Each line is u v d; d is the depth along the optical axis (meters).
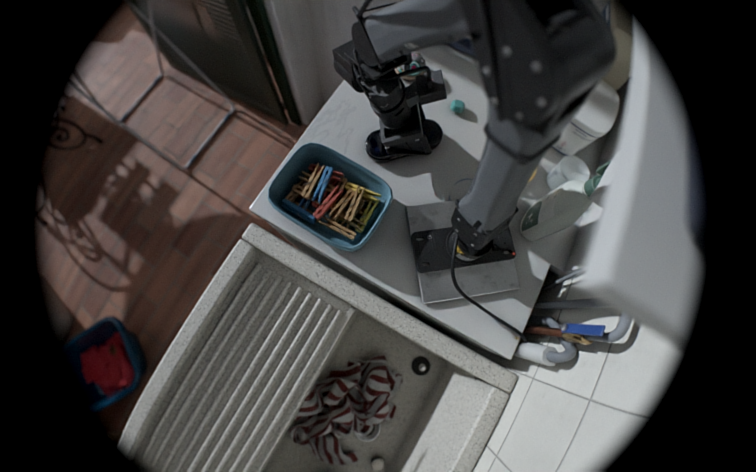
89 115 1.646
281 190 0.550
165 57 1.649
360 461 0.729
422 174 0.591
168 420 0.516
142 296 1.366
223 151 1.585
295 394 0.587
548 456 0.353
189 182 1.533
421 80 0.447
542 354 0.439
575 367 0.410
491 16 0.173
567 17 0.178
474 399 0.563
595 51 0.174
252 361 0.573
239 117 1.645
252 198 1.517
